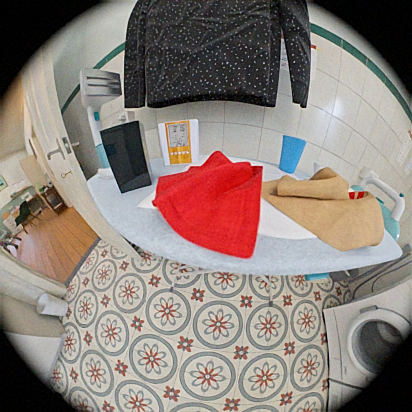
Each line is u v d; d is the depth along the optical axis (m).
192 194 0.096
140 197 0.129
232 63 0.107
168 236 0.083
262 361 0.266
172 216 0.085
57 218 1.199
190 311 0.588
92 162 0.520
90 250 0.844
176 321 0.520
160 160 0.296
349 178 0.255
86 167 0.563
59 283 0.372
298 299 0.559
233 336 0.440
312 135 0.237
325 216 0.074
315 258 0.061
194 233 0.083
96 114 0.131
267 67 0.092
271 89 0.146
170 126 0.179
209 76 0.142
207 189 0.108
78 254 0.757
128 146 0.104
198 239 0.078
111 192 0.147
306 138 0.255
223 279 0.790
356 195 0.074
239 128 0.316
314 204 0.085
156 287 0.706
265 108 0.239
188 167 0.217
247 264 0.068
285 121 0.247
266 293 0.662
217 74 0.136
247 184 0.090
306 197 0.098
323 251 0.064
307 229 0.084
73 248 0.795
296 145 0.175
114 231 0.552
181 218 0.091
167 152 0.217
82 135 0.363
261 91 0.140
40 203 1.396
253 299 0.640
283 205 0.107
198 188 0.098
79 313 0.329
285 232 0.084
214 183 0.114
